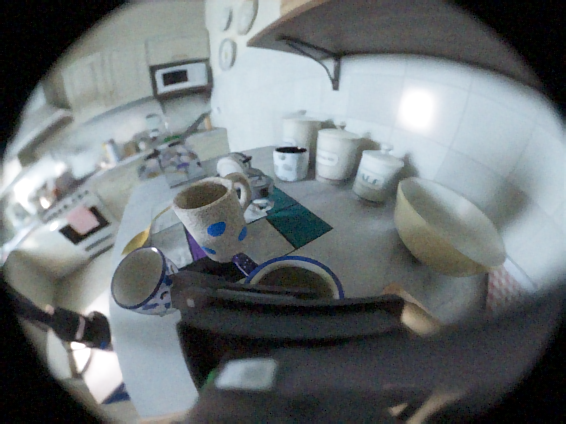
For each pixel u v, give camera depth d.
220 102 1.044
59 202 0.437
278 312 0.052
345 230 0.267
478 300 0.126
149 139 1.146
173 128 1.255
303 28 0.114
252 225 0.273
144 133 1.061
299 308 0.054
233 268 0.206
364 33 0.101
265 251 0.231
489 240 0.133
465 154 0.176
